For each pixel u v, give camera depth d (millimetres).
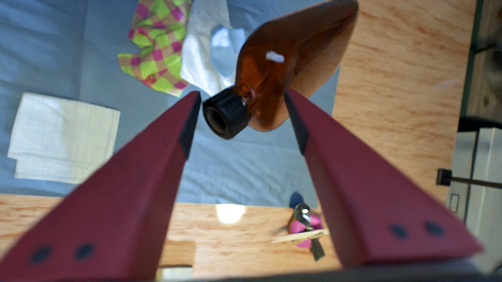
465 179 620
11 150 373
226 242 501
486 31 843
